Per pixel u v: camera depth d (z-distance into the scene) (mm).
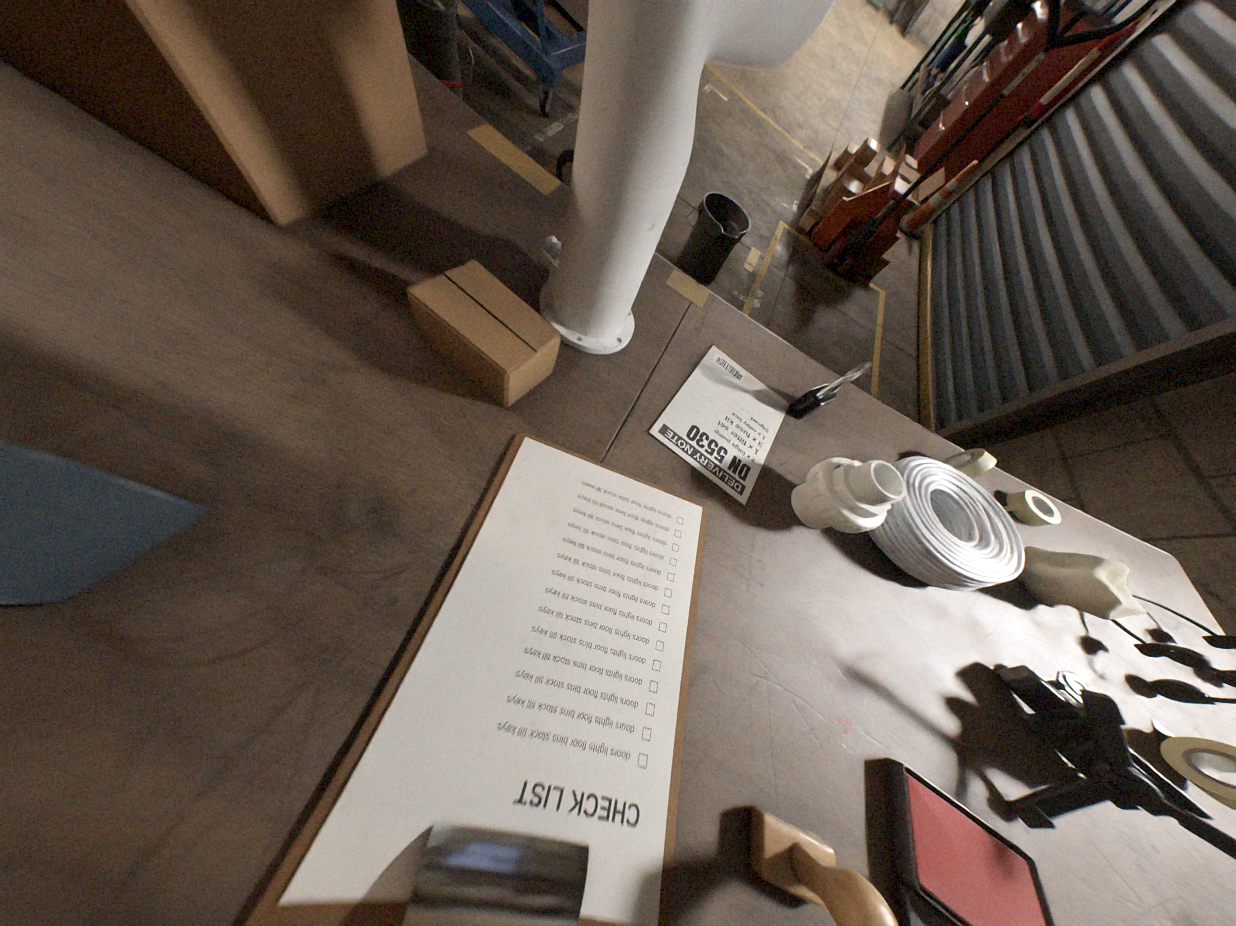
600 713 268
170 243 309
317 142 346
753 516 405
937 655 413
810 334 2383
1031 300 2268
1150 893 379
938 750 364
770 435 470
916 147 4214
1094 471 1646
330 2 326
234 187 329
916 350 2779
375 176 403
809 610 378
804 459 477
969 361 2344
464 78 2083
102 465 242
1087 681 472
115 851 195
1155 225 2004
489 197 465
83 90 316
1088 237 2245
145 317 282
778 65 4197
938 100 4409
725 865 265
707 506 388
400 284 366
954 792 352
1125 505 1526
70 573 209
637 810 254
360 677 235
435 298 302
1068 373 1858
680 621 318
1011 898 317
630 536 335
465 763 232
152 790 202
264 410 279
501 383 315
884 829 316
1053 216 2532
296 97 324
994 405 2032
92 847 194
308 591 244
